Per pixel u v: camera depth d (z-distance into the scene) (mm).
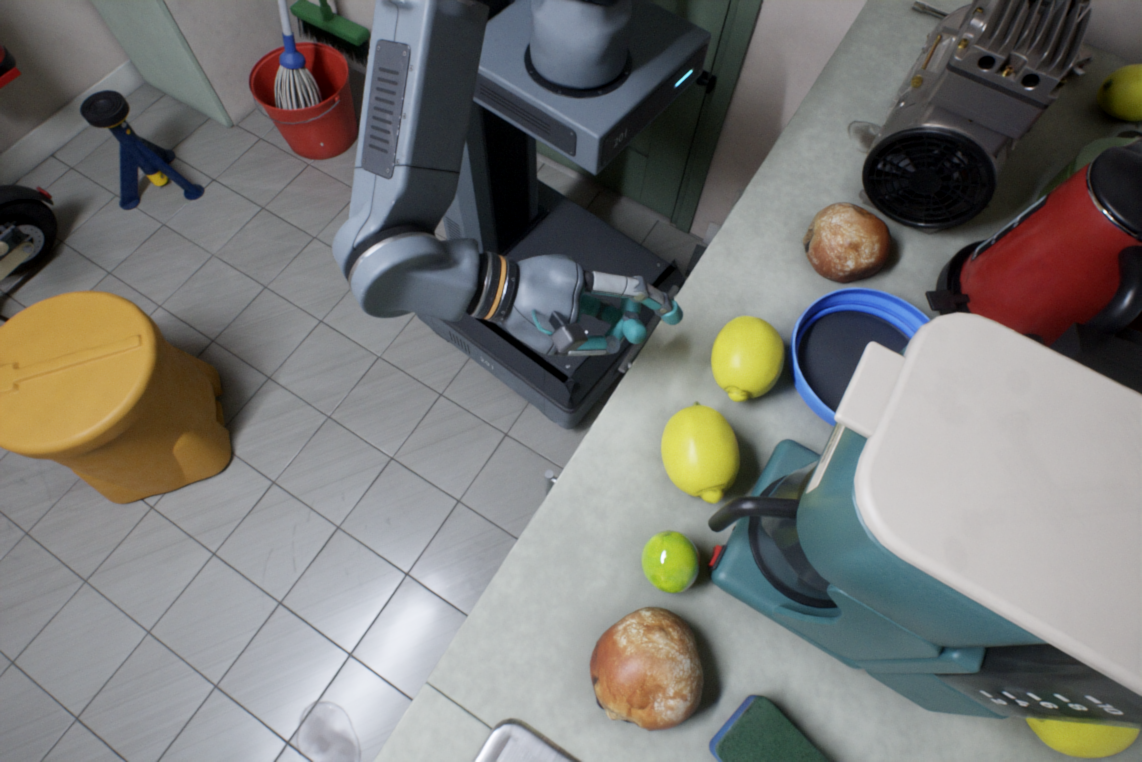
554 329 540
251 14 1882
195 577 1451
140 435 1295
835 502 384
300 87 1797
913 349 384
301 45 1890
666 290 1576
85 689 1344
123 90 2055
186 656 1380
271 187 1935
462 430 1626
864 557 368
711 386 712
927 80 736
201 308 1749
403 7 446
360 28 1894
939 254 802
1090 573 328
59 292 1754
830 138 881
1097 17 975
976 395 370
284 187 1938
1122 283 553
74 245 1822
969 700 478
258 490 1541
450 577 1473
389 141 475
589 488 658
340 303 1770
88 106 1648
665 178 1798
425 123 468
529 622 601
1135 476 352
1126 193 565
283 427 1611
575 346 516
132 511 1507
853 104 911
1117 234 568
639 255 1563
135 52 1951
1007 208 840
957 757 564
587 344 600
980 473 350
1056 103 931
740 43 1330
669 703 528
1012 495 345
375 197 497
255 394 1647
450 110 479
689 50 987
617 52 902
